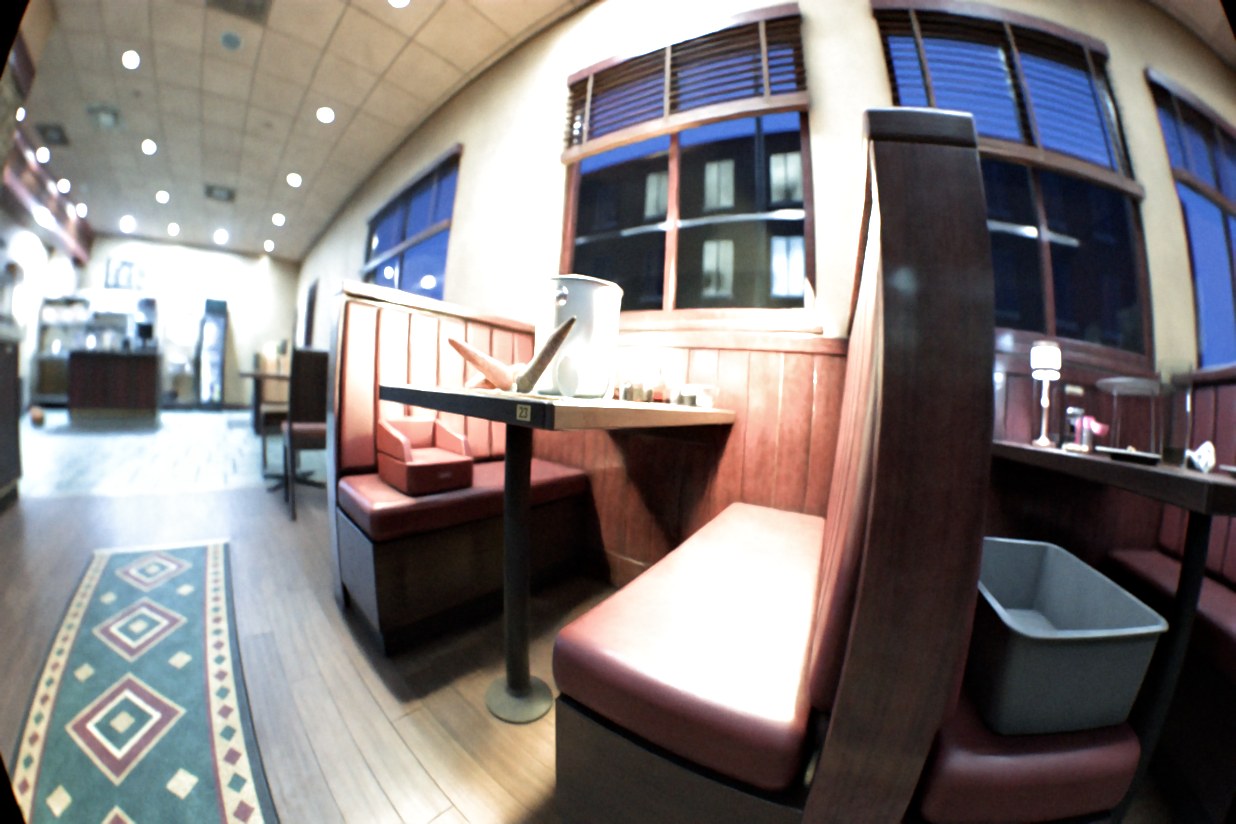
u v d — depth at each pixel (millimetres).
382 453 1239
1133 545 523
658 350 1758
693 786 447
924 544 310
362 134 3138
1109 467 304
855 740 334
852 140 1265
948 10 880
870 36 1162
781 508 1458
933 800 270
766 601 719
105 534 644
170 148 1808
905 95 1097
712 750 431
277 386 2964
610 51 1921
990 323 269
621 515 1863
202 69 1312
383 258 3387
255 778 434
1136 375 539
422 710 895
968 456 286
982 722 295
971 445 284
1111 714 140
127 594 532
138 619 503
